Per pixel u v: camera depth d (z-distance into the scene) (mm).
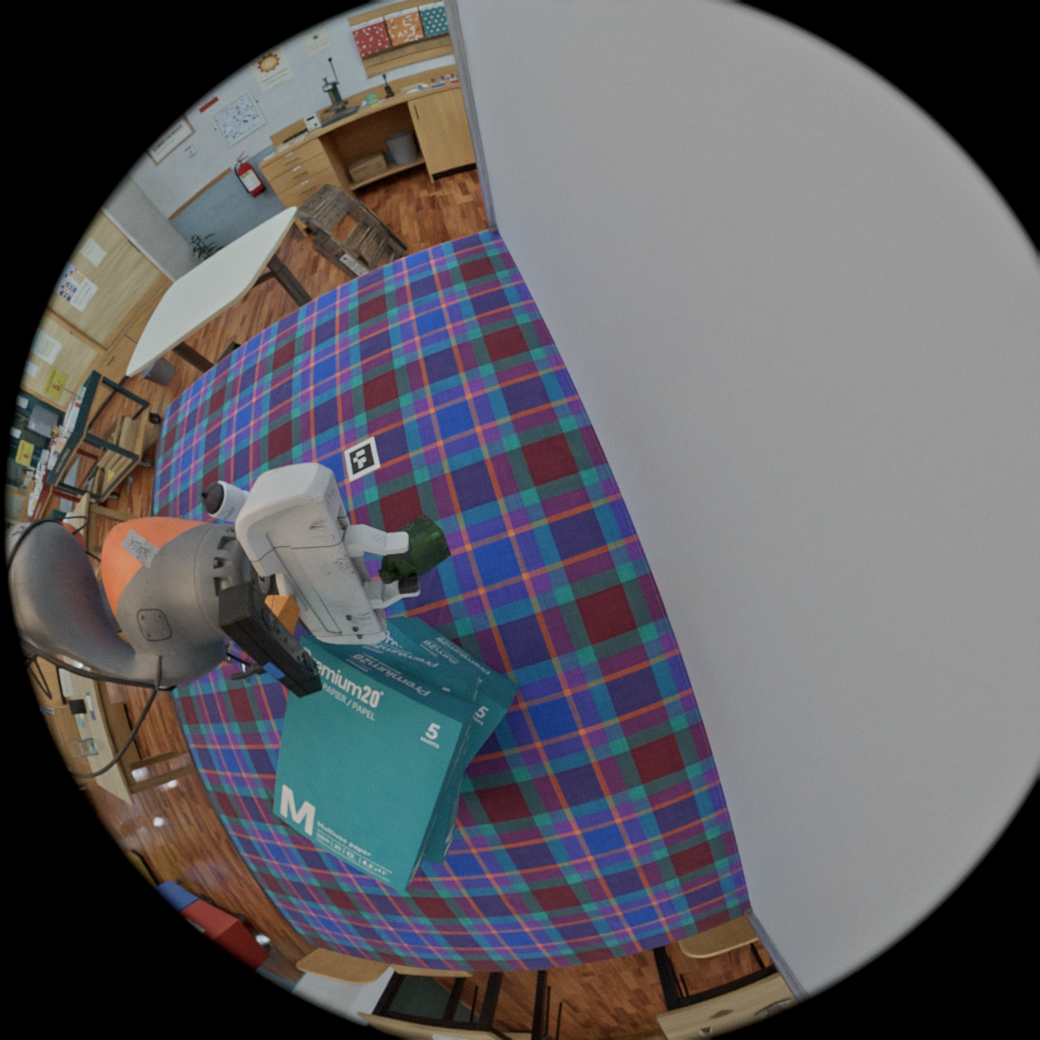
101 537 1468
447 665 411
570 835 462
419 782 284
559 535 580
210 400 693
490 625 552
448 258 741
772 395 164
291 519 190
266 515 177
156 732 1123
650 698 517
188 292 893
